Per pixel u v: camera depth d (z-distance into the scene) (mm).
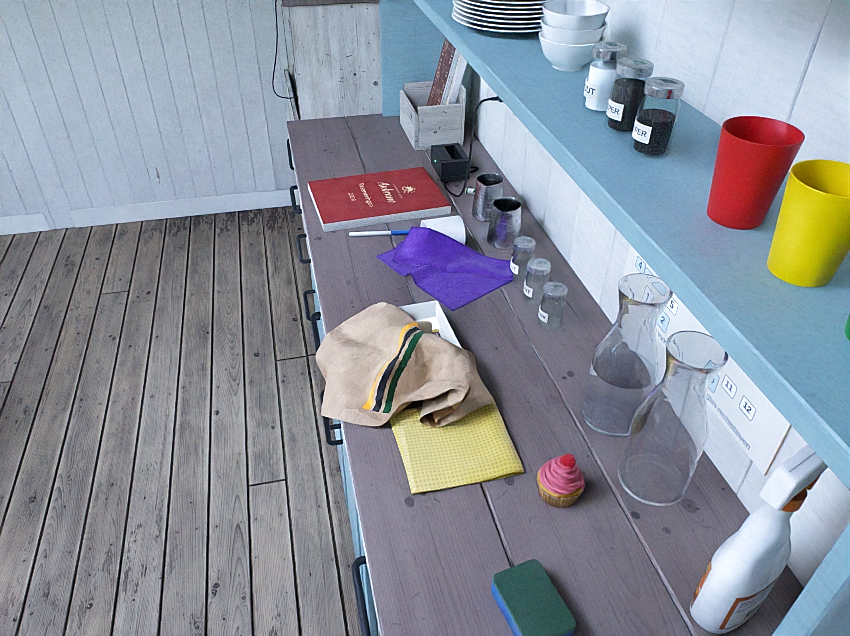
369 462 987
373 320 1194
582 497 941
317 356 1196
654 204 700
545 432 1036
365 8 2218
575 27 972
